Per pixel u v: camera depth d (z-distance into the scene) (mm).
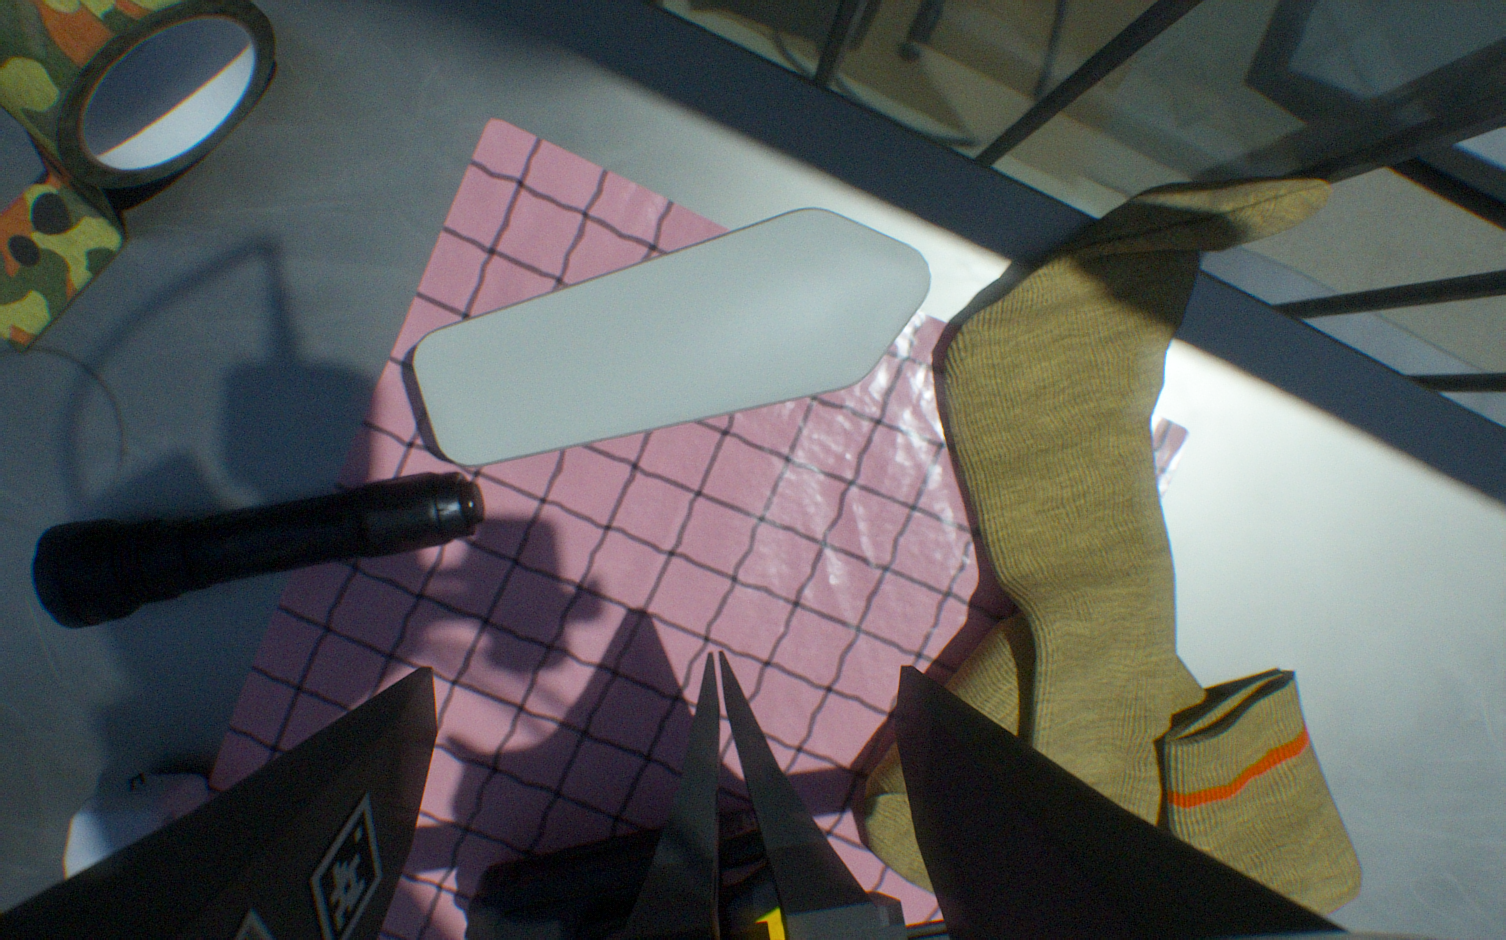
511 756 344
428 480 314
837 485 343
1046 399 335
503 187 328
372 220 327
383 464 333
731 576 343
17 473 327
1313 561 356
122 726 336
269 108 322
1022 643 327
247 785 88
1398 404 354
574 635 342
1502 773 368
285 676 337
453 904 346
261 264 326
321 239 327
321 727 339
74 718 334
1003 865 93
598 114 329
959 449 339
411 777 110
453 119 326
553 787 345
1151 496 341
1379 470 355
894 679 350
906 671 122
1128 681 336
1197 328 347
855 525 344
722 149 332
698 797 250
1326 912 342
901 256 292
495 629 340
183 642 335
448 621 339
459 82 325
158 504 330
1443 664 363
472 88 326
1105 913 76
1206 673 357
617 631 342
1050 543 340
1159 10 285
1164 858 81
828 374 294
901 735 123
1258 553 355
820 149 334
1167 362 347
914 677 120
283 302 328
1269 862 340
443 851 344
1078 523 340
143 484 330
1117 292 335
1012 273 341
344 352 330
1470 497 358
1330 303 454
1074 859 81
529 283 331
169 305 325
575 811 346
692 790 251
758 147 333
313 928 87
